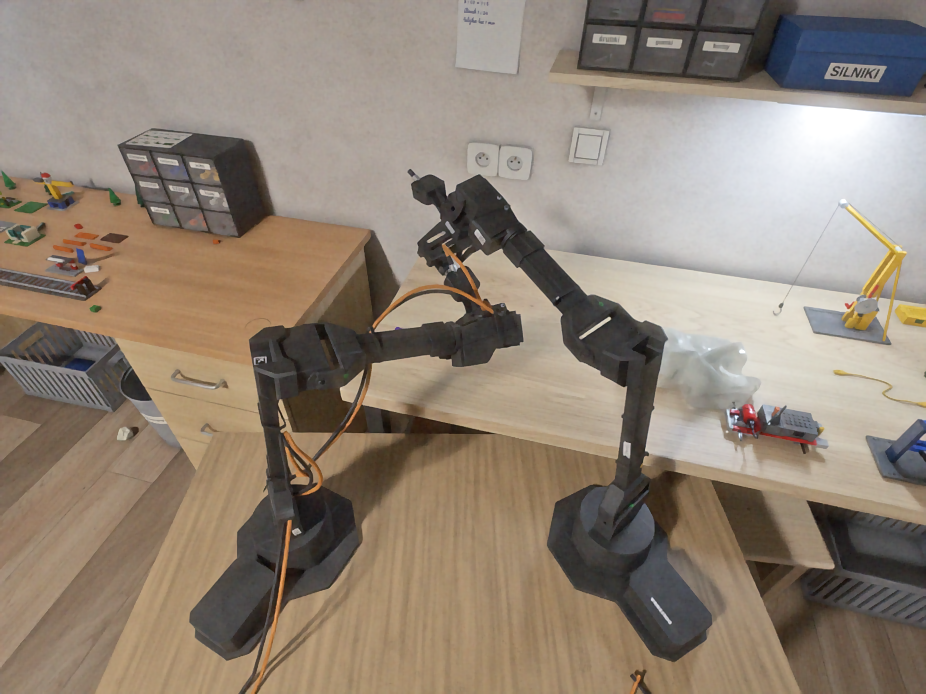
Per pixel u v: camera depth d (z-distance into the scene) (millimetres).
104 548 1517
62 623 1361
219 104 1381
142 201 1577
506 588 824
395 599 809
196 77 1346
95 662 1294
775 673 739
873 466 878
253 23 1215
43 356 2004
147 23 1282
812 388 1015
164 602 800
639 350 635
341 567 838
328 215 1537
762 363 1068
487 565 852
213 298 1241
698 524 913
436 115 1251
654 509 934
